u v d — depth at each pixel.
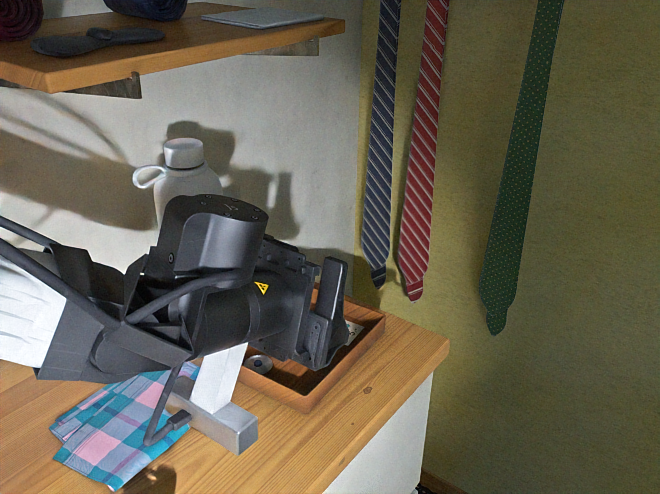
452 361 1.430
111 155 0.838
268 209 1.163
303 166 1.213
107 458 0.623
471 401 1.442
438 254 1.332
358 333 0.824
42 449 0.644
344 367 0.745
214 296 0.430
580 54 0.988
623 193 1.032
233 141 1.027
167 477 0.612
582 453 1.298
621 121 0.989
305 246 1.309
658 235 1.022
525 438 1.381
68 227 0.818
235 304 0.441
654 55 0.923
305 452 0.643
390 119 1.185
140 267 0.408
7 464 0.626
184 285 0.375
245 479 0.611
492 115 1.126
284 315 0.489
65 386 0.732
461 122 1.172
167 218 0.407
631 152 0.998
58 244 0.388
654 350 1.106
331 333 0.538
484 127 1.145
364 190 1.395
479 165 1.183
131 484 0.604
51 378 0.358
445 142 1.211
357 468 0.697
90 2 0.746
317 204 1.297
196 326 0.416
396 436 0.774
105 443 0.641
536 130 1.010
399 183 1.324
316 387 0.692
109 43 0.513
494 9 1.047
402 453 0.816
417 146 1.170
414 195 1.221
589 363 1.201
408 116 1.242
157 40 0.543
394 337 0.825
